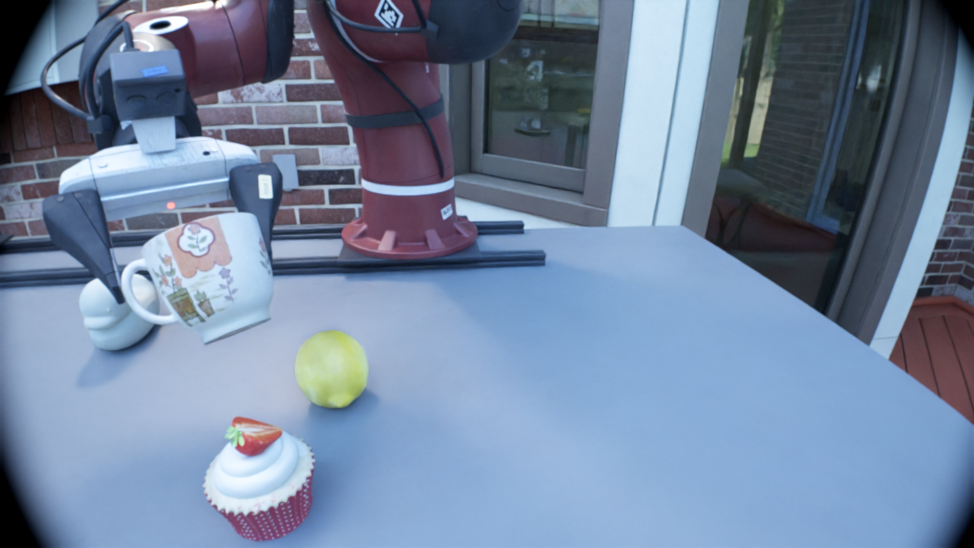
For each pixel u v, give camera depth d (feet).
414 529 0.947
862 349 1.643
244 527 0.869
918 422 1.257
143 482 0.990
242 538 0.893
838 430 1.240
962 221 6.806
